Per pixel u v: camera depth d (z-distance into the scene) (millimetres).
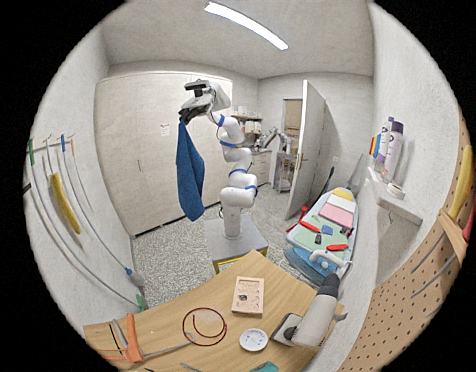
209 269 1214
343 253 495
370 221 511
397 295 59
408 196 188
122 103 732
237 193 605
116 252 690
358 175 1724
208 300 296
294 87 1986
